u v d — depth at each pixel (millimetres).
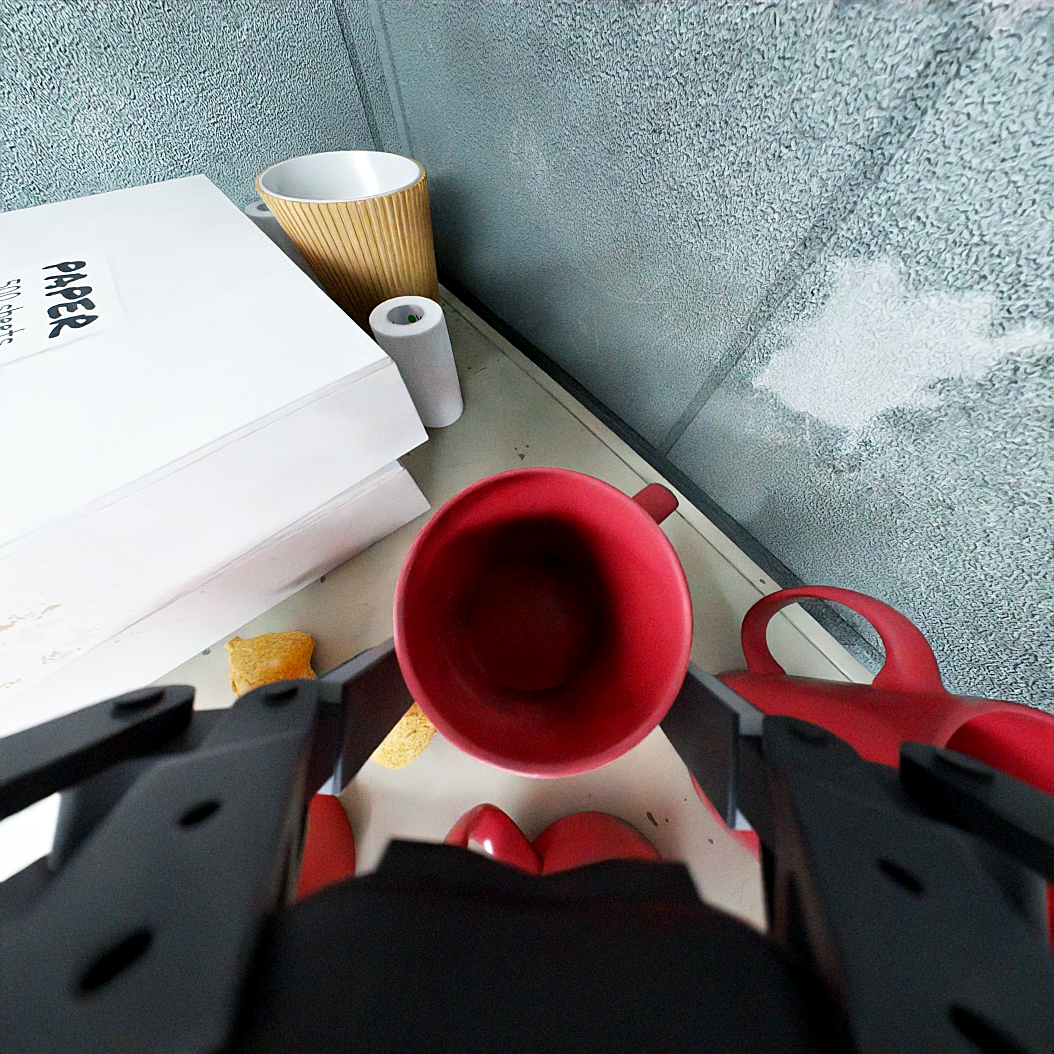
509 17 142
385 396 113
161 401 89
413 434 138
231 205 157
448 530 88
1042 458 92
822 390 132
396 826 118
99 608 90
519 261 241
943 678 155
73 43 156
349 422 110
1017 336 84
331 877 98
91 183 191
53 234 135
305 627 151
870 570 157
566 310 232
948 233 84
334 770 50
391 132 263
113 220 144
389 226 157
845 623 188
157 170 203
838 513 155
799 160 99
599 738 65
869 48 77
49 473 75
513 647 150
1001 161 72
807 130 94
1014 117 68
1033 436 92
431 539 80
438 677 75
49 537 70
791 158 100
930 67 72
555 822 120
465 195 245
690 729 63
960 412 102
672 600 78
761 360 145
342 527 144
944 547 126
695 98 110
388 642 75
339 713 51
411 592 74
